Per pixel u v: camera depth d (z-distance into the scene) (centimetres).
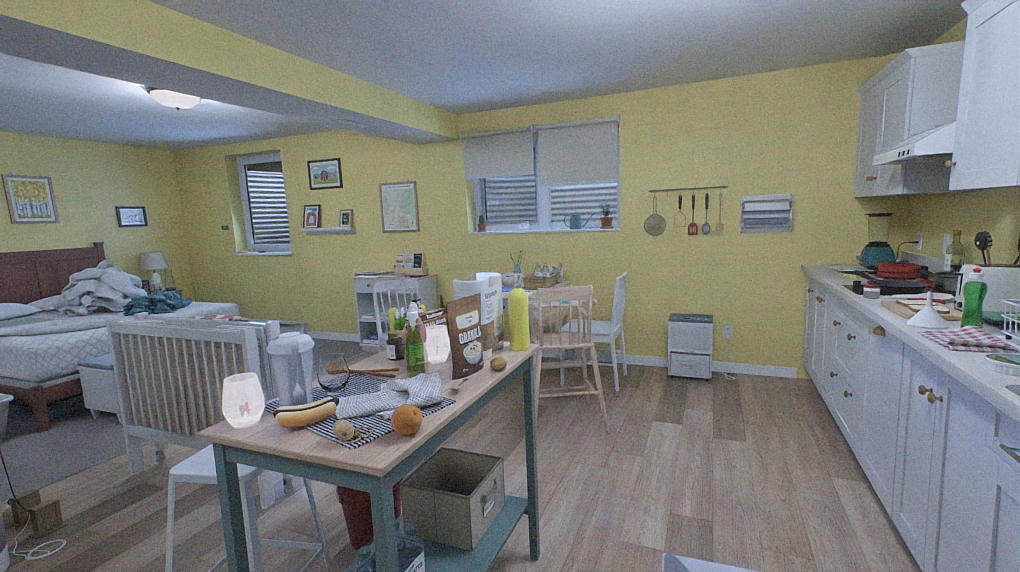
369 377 150.3
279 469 111.4
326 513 228.1
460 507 162.4
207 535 216.6
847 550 192.1
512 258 443.9
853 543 195.9
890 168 280.0
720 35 277.0
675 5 233.6
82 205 532.4
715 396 349.5
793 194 363.2
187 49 226.1
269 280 587.7
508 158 442.5
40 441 322.8
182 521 227.7
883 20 267.8
